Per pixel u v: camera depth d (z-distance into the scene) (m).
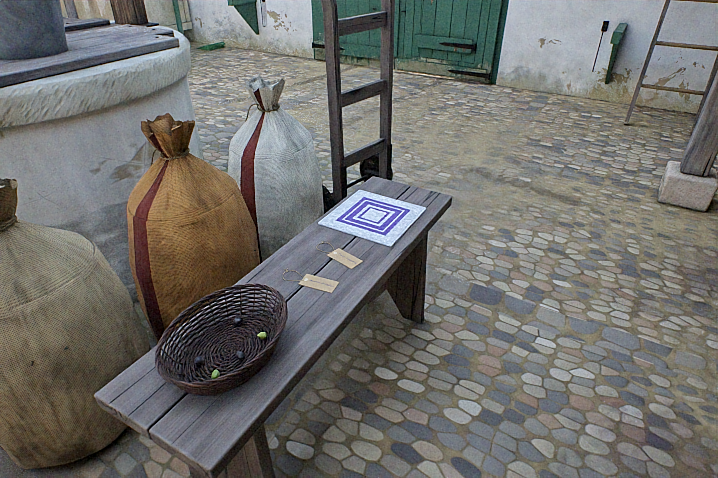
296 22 5.057
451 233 2.213
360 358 1.567
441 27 4.276
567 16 3.796
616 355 1.582
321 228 1.391
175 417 0.853
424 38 4.376
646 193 2.556
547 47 3.972
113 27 1.897
